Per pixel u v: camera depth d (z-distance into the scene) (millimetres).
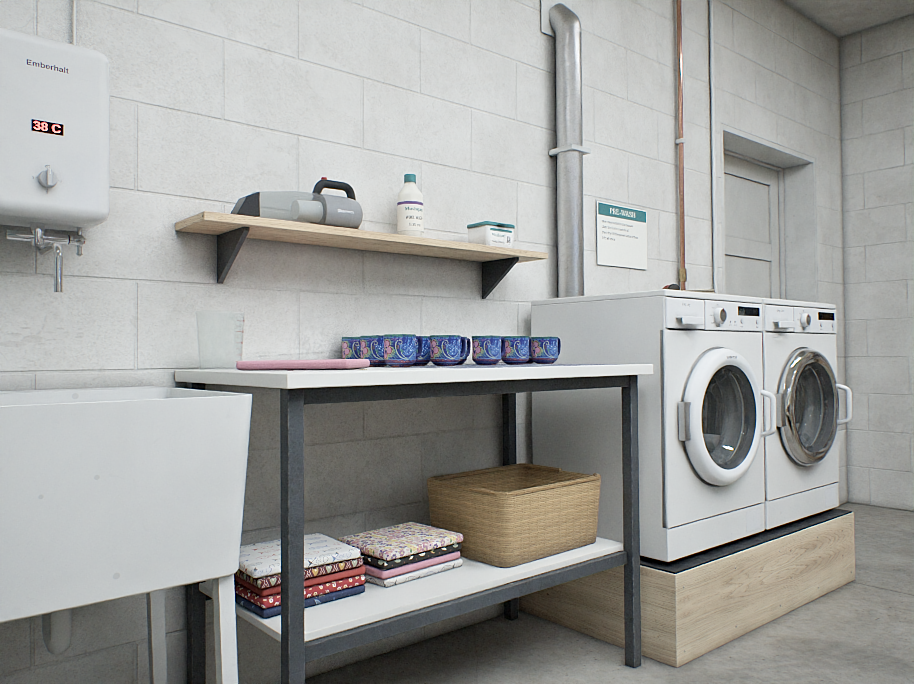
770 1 4021
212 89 1975
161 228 1880
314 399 1505
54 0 1731
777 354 2699
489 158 2631
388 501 2316
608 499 2402
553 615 2543
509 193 2692
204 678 1863
